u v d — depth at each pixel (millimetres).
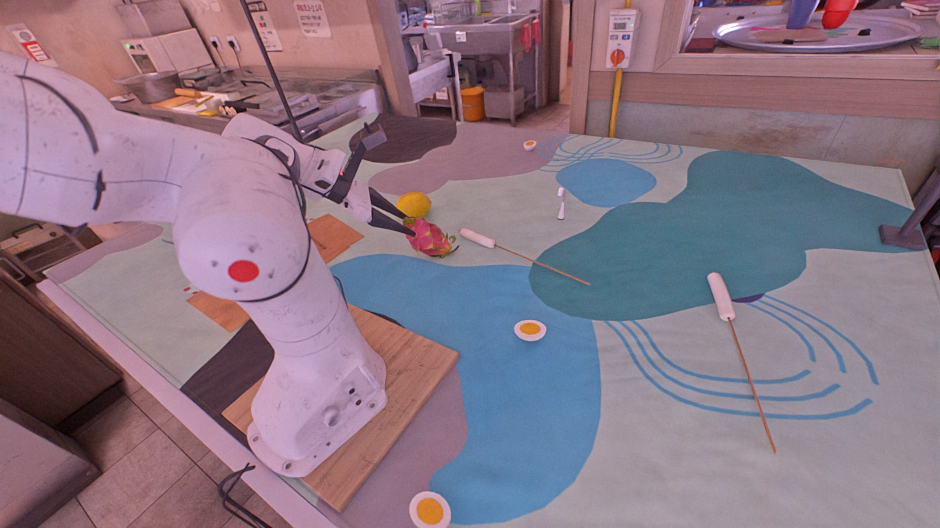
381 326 721
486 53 3508
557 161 1202
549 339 671
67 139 295
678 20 1258
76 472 1410
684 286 733
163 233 1123
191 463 1438
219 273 320
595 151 1227
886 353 581
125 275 974
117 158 324
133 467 1451
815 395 544
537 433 545
